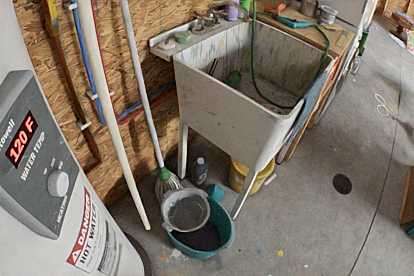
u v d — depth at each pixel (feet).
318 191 4.937
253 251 4.127
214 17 3.470
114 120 1.702
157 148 3.790
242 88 4.214
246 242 4.246
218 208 3.871
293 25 3.574
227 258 4.046
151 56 3.321
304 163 5.419
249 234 4.350
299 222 4.483
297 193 4.916
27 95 0.721
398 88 7.941
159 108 4.160
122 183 4.533
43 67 2.151
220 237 4.134
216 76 4.007
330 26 3.968
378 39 11.255
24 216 0.732
